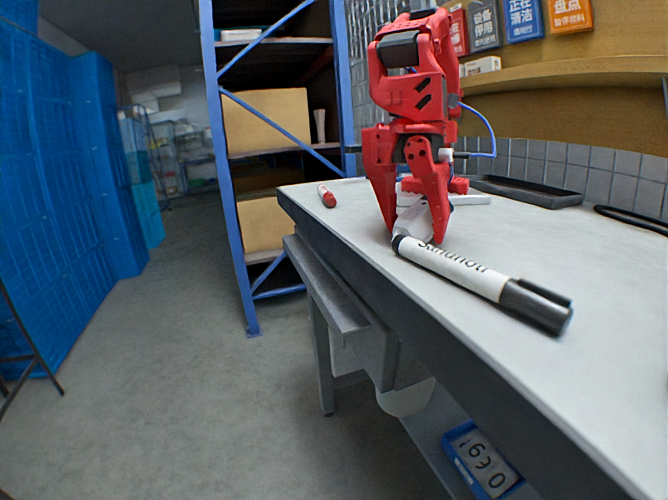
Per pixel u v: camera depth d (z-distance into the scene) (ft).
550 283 0.522
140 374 3.621
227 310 5.239
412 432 2.017
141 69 16.419
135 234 7.307
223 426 2.854
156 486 2.074
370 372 1.056
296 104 4.005
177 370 3.732
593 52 0.863
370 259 0.732
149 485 2.071
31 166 3.539
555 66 0.908
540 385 0.296
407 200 1.220
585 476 0.184
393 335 0.882
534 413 0.271
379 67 0.664
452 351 0.435
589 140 1.073
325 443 2.618
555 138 1.278
